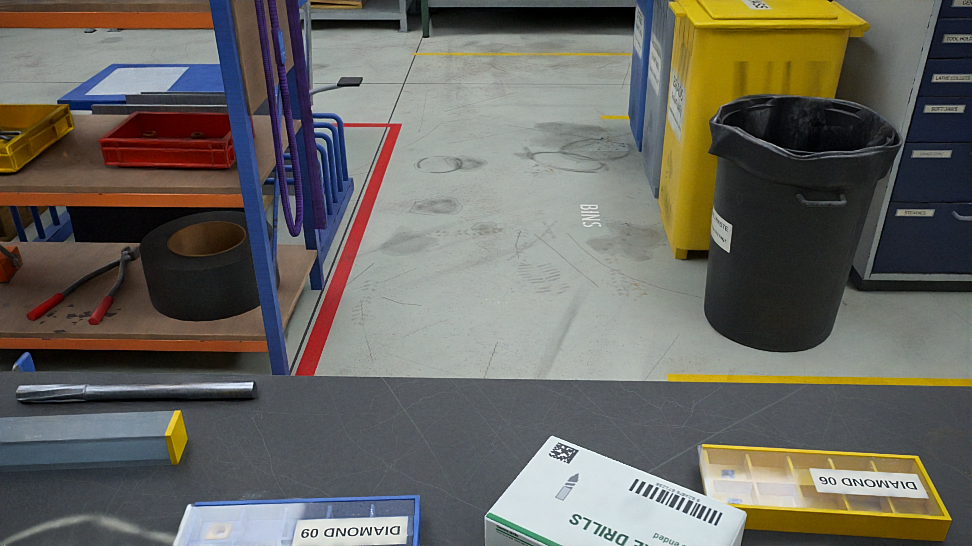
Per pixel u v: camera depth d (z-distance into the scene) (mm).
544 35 5171
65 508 404
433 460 430
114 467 428
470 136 3655
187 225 2266
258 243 1936
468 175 3281
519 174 3285
